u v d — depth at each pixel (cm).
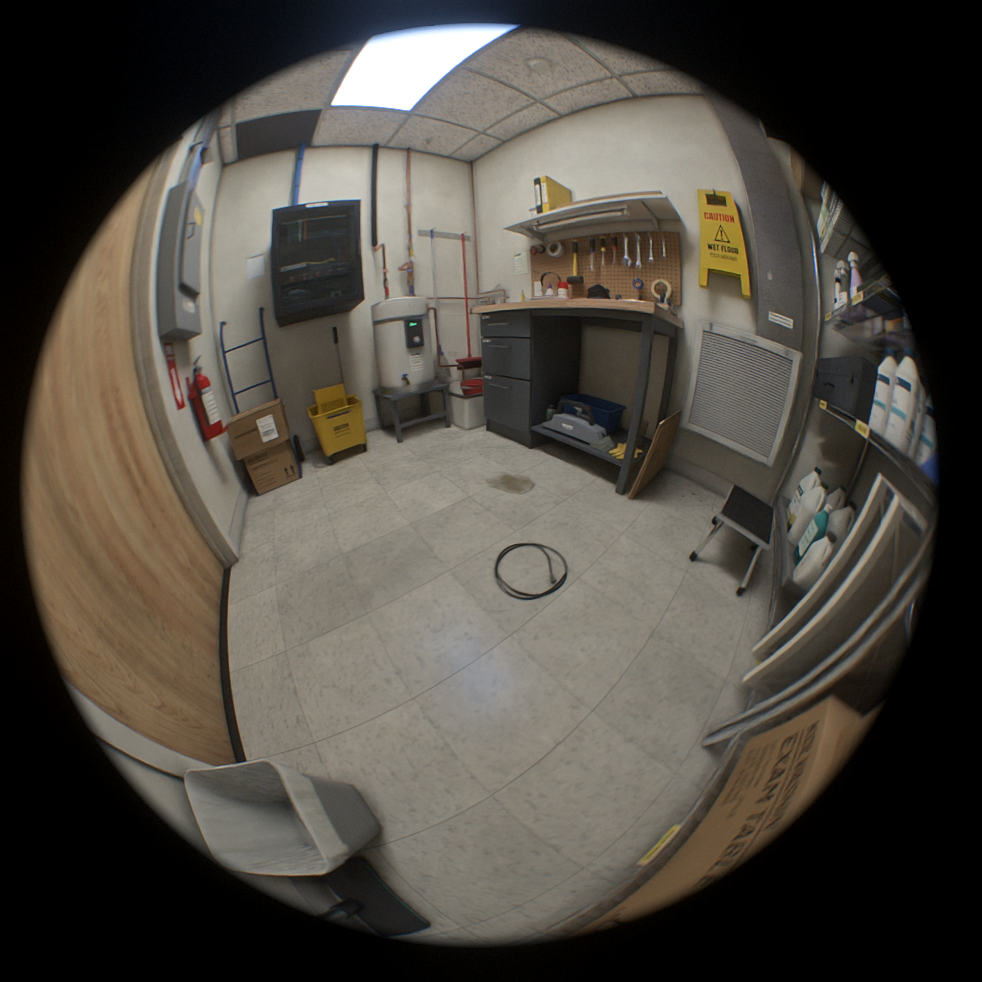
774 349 54.0
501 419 169.0
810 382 45.7
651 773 25.7
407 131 64.8
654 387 124.8
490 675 55.3
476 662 58.6
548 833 18.9
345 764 32.1
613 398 150.2
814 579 30.9
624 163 55.7
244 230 68.8
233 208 50.5
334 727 40.0
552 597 74.4
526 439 163.0
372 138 63.8
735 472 98.9
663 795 19.2
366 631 65.5
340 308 129.7
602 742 36.5
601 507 109.6
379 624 67.8
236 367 117.3
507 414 162.5
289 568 83.9
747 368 70.0
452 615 71.1
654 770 26.1
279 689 44.8
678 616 60.7
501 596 76.2
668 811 14.6
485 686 52.8
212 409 76.3
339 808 16.4
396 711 46.4
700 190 37.2
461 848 16.7
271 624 62.3
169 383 47.8
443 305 192.8
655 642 55.8
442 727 43.7
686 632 55.5
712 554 78.0
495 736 41.7
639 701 43.0
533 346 127.9
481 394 184.5
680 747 28.5
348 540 98.3
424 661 58.7
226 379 115.5
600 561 84.5
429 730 42.9
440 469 144.0
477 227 164.1
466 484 130.1
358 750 36.1
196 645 37.3
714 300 73.8
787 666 18.0
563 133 59.1
